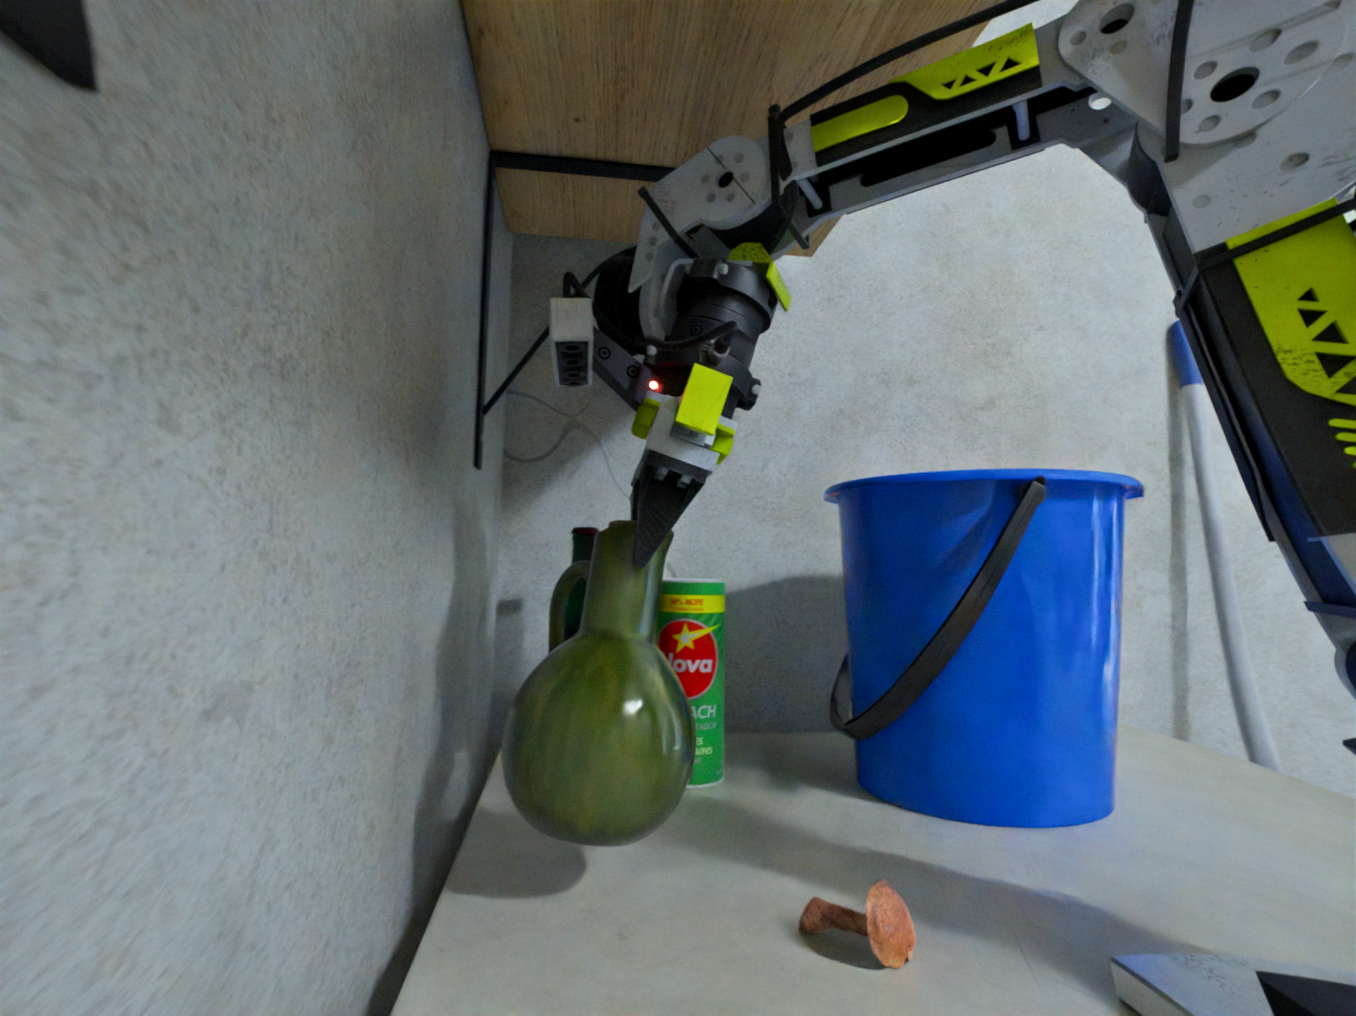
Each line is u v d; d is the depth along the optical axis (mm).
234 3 182
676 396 424
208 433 173
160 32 154
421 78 373
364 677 314
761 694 844
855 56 505
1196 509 954
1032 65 352
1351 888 480
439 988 305
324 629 261
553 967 324
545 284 862
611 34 489
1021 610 524
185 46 161
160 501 153
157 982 169
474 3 461
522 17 474
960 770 531
